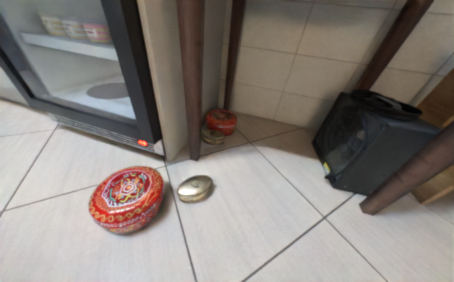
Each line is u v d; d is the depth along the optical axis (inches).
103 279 12.32
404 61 25.75
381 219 19.38
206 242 15.22
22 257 12.86
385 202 17.86
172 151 23.06
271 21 28.01
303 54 29.35
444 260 16.24
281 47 29.76
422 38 23.73
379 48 24.46
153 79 16.02
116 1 11.32
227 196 19.69
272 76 33.15
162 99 17.56
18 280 11.77
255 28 29.31
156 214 16.16
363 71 28.09
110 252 13.76
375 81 25.82
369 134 17.99
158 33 14.44
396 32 21.93
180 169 22.50
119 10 11.62
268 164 25.41
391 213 20.26
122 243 14.41
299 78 31.83
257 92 36.07
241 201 19.32
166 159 23.83
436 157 13.50
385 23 24.00
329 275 14.12
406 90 27.79
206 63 26.87
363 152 18.27
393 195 17.00
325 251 15.71
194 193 17.52
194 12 12.71
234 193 20.16
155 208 15.45
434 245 17.42
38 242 13.79
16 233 14.16
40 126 27.06
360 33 25.45
